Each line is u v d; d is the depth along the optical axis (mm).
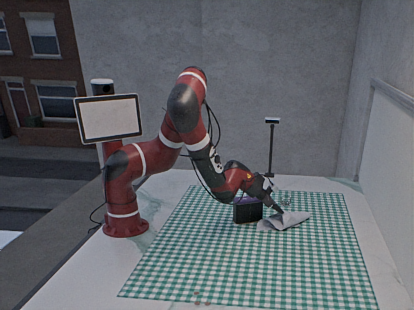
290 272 1473
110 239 1674
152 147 1554
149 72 3790
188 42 3615
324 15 3073
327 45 3182
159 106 3956
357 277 1453
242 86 3417
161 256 1556
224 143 3707
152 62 3739
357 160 2353
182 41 3615
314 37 3161
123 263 1506
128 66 3780
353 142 2920
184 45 3632
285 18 3110
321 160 3703
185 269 1476
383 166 1829
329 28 3117
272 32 3171
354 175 2405
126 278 1416
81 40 3697
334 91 3364
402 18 1868
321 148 3641
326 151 3652
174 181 2327
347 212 1977
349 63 3237
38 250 3139
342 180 2407
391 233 1622
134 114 1544
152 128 4086
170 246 1629
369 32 2628
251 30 3179
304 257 1573
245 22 3152
